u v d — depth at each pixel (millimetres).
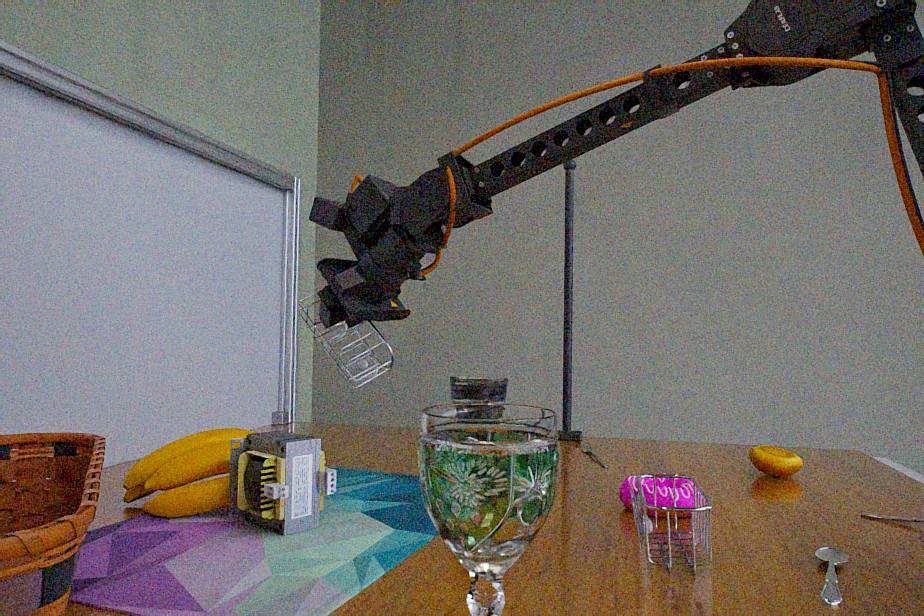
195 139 1189
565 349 1363
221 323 1309
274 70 1949
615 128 705
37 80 867
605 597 554
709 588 577
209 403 1274
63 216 941
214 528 717
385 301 880
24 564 359
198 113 1629
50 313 921
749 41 621
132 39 1424
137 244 1083
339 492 881
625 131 721
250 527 723
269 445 718
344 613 515
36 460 659
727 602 547
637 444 1305
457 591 562
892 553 677
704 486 958
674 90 677
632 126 713
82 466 662
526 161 747
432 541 692
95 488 454
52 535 369
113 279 1033
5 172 852
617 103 703
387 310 849
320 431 1405
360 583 570
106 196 1018
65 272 945
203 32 1645
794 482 993
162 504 743
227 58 1737
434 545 680
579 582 586
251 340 1415
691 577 602
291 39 2038
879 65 588
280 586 560
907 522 790
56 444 666
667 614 522
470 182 773
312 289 2172
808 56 625
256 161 1373
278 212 1520
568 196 1371
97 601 525
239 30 1786
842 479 1018
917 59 609
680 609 532
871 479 1022
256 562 616
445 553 656
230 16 1748
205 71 1653
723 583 589
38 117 899
